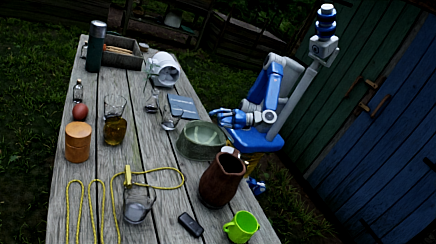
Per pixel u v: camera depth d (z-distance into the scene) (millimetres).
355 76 1870
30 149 1427
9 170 1242
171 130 1022
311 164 2202
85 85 1041
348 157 1867
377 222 1599
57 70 2281
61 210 555
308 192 2254
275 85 1077
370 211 1657
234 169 775
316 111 2180
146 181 751
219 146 939
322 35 988
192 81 3379
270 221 1764
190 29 4526
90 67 1132
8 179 1196
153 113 1074
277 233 1692
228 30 4270
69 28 3254
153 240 597
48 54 2454
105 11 3338
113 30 3848
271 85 1076
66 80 2208
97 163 727
